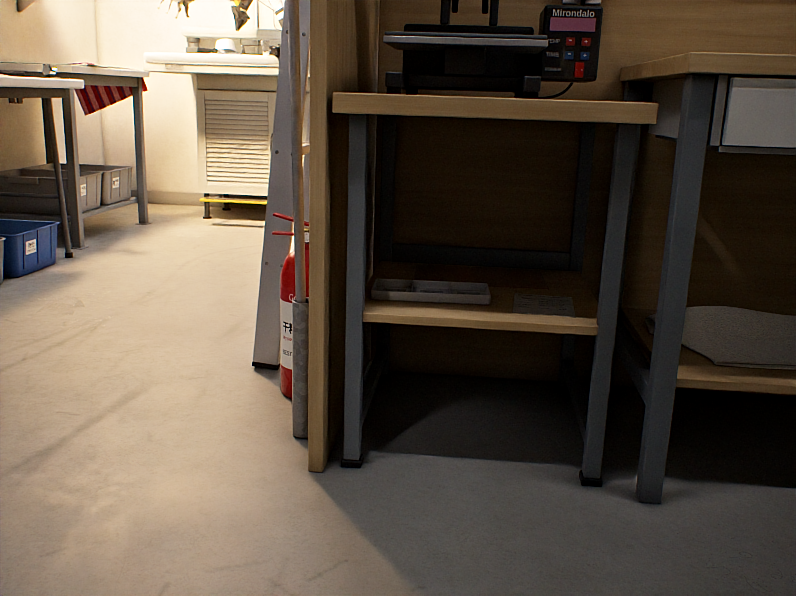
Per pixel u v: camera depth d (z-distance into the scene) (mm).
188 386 1961
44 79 2980
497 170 1959
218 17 4717
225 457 1588
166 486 1464
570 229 1976
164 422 1745
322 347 1472
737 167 1899
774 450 1706
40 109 4242
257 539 1301
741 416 1888
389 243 1955
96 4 4771
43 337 2302
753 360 1541
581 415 1628
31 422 1722
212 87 4306
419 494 1466
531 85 1405
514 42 1423
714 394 2027
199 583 1180
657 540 1338
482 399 1940
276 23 4691
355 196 1430
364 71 1781
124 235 3928
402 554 1272
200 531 1319
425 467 1574
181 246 3701
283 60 1896
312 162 1388
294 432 1687
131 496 1424
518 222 1985
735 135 1273
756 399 2002
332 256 1506
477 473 1556
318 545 1290
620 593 1190
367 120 1406
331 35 1372
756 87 1253
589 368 2059
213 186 4427
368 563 1245
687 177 1311
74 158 3471
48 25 4274
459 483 1513
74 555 1240
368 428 1749
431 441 1694
